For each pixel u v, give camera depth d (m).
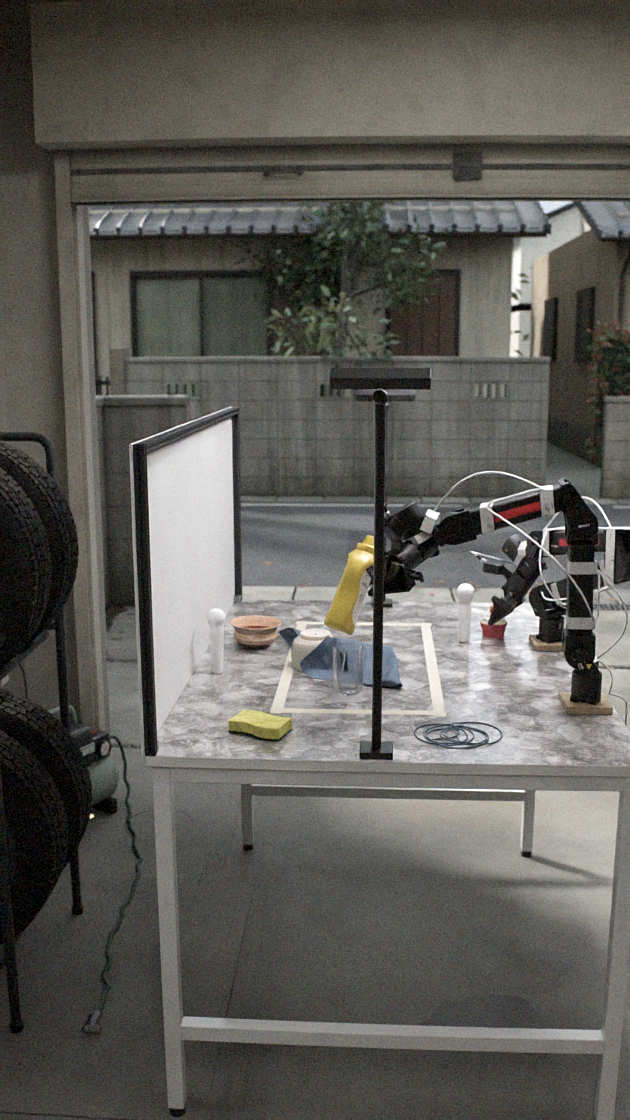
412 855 3.062
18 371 3.493
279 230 11.837
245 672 2.300
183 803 3.421
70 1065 2.137
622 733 1.923
